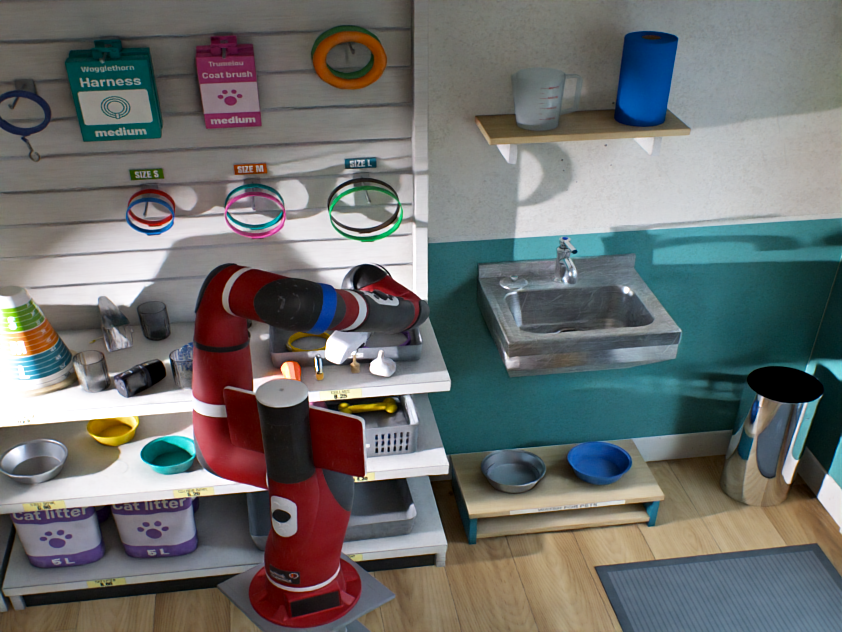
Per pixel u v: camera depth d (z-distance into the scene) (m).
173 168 2.330
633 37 2.243
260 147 2.327
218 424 1.896
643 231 2.679
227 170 2.353
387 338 2.534
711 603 2.720
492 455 2.965
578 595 2.749
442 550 2.757
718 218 2.688
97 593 2.713
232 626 2.651
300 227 2.479
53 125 2.224
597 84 2.389
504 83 2.353
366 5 2.156
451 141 2.429
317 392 2.333
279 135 2.317
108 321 2.414
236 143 2.314
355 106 2.297
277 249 2.509
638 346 2.461
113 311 2.435
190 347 2.489
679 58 2.378
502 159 2.480
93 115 2.106
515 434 3.091
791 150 2.585
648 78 2.252
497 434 3.080
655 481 2.943
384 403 2.738
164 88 2.207
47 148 2.255
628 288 2.643
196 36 2.144
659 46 2.205
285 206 2.436
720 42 2.367
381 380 2.377
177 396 2.318
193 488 2.471
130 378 2.287
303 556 1.884
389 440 2.597
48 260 2.435
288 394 1.682
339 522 1.885
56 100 2.189
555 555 2.881
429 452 2.600
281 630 1.945
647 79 2.254
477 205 2.553
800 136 2.563
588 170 2.535
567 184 2.552
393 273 2.606
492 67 2.324
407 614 2.688
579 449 3.003
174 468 2.496
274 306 1.705
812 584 2.781
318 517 1.861
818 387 2.898
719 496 3.103
